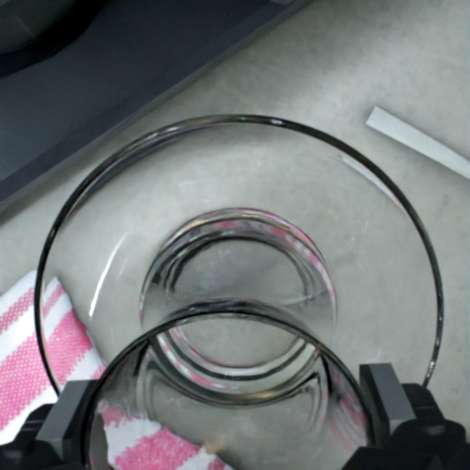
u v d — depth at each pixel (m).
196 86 0.478
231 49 0.452
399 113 0.506
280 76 0.492
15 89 0.407
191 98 0.476
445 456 0.163
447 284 0.494
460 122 0.515
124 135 0.463
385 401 0.192
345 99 0.499
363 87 0.503
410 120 0.507
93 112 0.415
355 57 0.505
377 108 0.496
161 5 0.433
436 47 0.520
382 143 0.500
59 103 0.411
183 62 0.431
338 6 0.508
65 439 0.184
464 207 0.506
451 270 0.496
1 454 0.176
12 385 0.409
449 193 0.505
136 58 0.425
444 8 0.526
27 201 0.445
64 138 0.409
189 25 0.434
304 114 0.491
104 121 0.418
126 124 0.440
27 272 0.439
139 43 0.426
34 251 0.441
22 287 0.419
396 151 0.501
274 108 0.487
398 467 0.149
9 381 0.409
